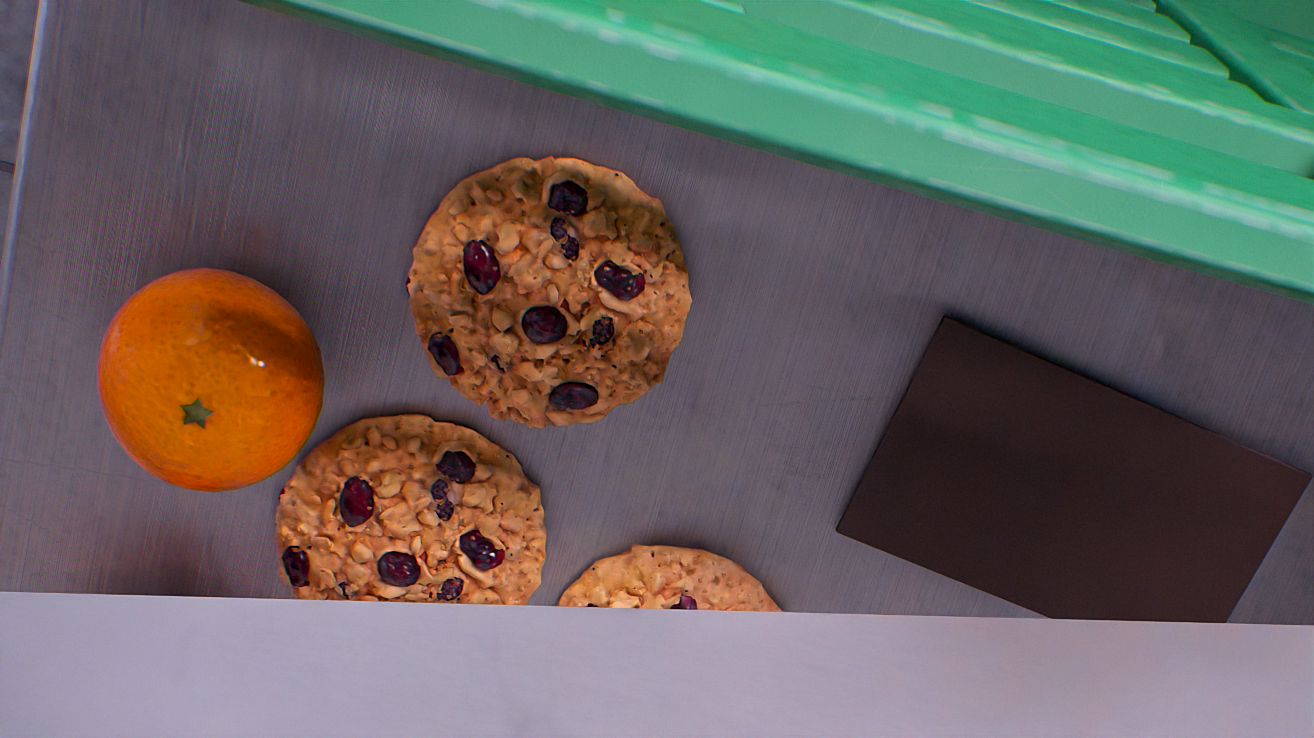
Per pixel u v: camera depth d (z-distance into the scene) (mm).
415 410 629
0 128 1301
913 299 627
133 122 589
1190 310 635
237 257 606
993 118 349
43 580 643
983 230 620
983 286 627
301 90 588
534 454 638
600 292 607
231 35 581
